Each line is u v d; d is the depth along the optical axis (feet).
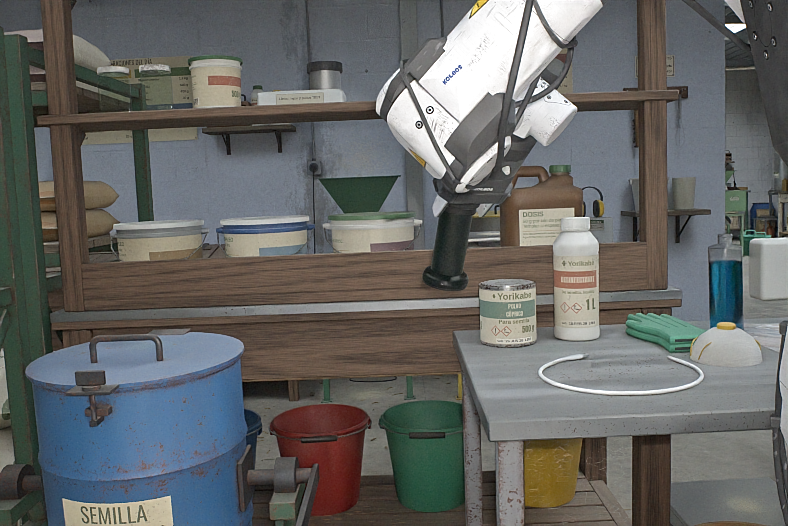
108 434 3.171
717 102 14.052
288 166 14.218
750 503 7.105
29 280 5.216
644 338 4.465
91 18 13.947
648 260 5.198
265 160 14.207
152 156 14.206
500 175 3.338
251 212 14.312
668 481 5.363
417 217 14.204
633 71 14.003
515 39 2.090
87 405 3.159
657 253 5.192
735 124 41.149
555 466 6.314
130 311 5.233
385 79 14.039
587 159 14.175
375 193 12.115
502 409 3.229
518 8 2.068
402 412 6.985
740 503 7.117
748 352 3.789
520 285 4.424
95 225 6.964
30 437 5.005
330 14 13.919
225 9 13.918
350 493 6.504
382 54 13.992
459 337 4.804
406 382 12.376
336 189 12.053
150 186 7.714
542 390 3.499
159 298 5.245
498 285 4.442
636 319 4.717
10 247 4.863
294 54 14.000
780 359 2.278
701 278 14.403
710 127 14.103
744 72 40.851
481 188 3.508
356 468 6.523
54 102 5.104
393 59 14.001
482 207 3.796
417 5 13.898
